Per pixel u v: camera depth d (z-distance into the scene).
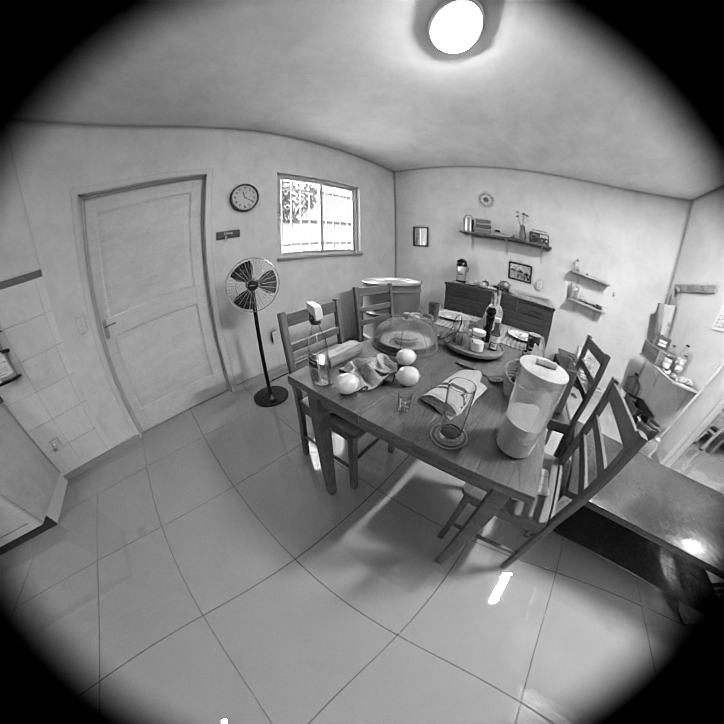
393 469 1.333
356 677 0.285
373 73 0.553
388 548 0.875
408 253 3.183
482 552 0.761
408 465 1.352
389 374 0.819
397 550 0.861
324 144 1.695
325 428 0.936
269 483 1.224
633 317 1.183
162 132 0.603
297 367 1.177
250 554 0.797
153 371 1.457
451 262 2.807
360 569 0.779
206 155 0.997
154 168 0.743
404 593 0.647
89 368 0.888
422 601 0.595
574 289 1.697
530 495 0.346
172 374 1.615
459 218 2.433
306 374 0.842
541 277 2.025
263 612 0.524
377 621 0.527
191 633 0.321
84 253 0.627
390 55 0.395
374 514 1.060
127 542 0.576
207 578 0.606
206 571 0.639
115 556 0.464
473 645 0.336
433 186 2.417
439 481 1.219
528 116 0.588
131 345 1.235
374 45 0.335
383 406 0.669
